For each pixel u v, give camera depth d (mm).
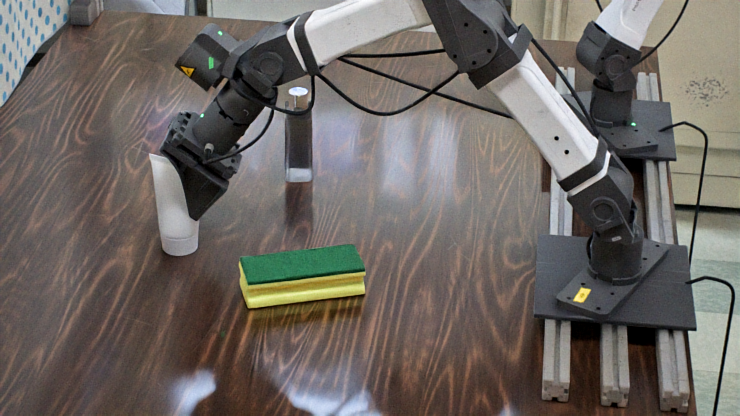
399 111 1808
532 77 1723
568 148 1750
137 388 1685
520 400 1680
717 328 3202
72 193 2088
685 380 1668
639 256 1811
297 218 2037
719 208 3676
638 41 2143
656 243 1905
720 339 3164
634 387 1706
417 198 2095
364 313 1831
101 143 2227
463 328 1806
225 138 1845
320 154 2209
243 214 2044
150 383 1694
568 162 1757
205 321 1809
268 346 1764
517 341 1784
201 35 1798
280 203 2074
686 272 1862
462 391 1692
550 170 2178
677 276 1853
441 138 2264
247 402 1666
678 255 1899
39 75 2441
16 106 2334
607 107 2190
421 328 1804
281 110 1807
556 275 1850
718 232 3570
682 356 1710
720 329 3198
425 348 1767
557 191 2057
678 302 1800
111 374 1708
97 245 1963
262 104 1803
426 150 2228
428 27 3458
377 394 1684
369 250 1966
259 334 1786
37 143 2222
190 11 3657
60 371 1711
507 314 1836
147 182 2121
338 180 2138
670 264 1879
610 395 1664
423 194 2106
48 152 2197
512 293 1879
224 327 1798
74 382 1693
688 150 3557
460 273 1919
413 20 1713
